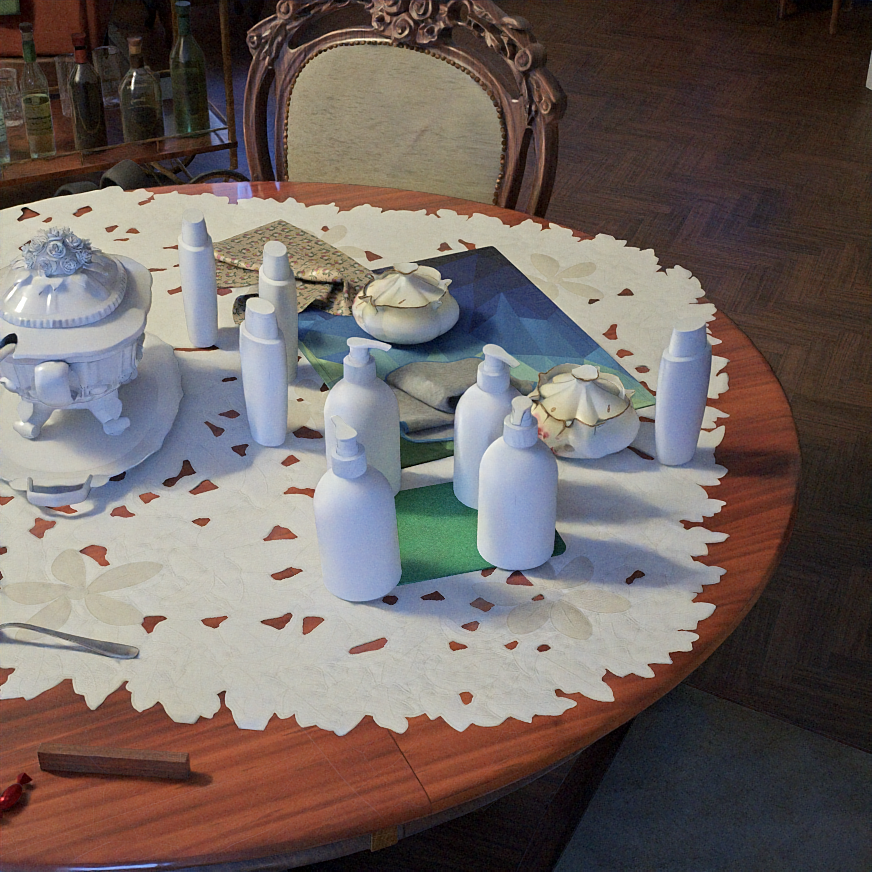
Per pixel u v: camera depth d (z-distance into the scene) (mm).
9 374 1708
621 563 1608
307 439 1792
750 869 1631
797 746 1785
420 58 2368
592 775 1819
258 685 1455
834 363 3455
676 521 1668
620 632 1519
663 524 1663
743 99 4719
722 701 1861
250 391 1746
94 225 2239
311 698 1441
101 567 1597
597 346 1963
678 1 5459
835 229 4001
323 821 1320
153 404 1840
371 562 1526
